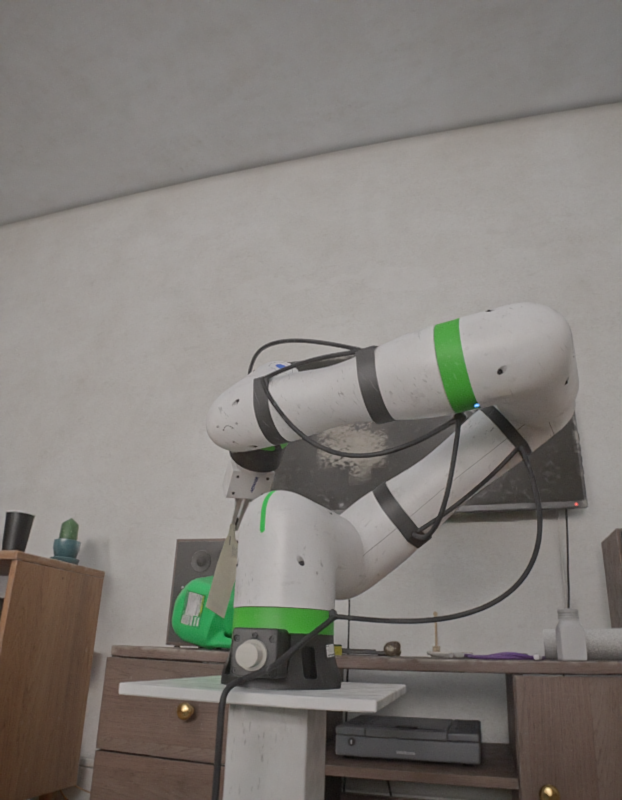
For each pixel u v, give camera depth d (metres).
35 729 1.474
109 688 1.214
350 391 0.783
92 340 2.318
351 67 1.965
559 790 0.928
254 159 2.379
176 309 2.250
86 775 1.665
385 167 2.220
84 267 2.494
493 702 1.463
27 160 2.393
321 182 2.283
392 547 0.875
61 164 2.415
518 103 2.068
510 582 1.558
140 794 1.114
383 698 0.605
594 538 1.538
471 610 0.684
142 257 2.412
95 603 1.768
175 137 2.276
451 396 0.729
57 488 2.099
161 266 2.360
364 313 2.001
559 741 0.955
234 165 2.412
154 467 2.013
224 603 1.136
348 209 2.193
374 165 2.240
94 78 2.022
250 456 1.028
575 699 0.971
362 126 2.203
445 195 2.091
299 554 0.725
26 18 1.805
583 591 1.498
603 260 1.824
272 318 2.103
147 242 2.437
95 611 1.765
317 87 2.046
